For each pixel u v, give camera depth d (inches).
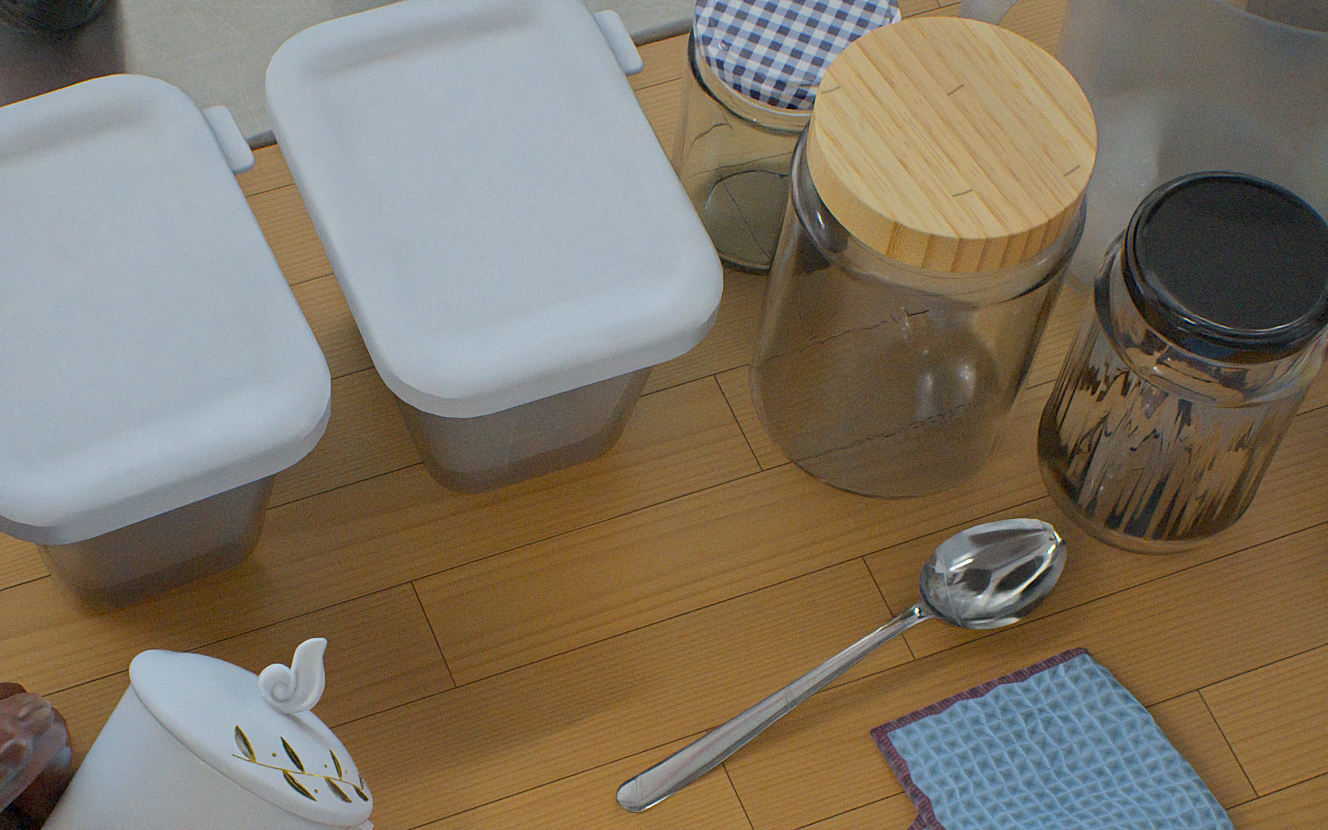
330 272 40.27
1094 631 38.07
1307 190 42.21
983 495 39.06
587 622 37.63
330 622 37.38
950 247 33.86
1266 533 39.05
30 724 31.36
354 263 35.28
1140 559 38.70
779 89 36.77
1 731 31.02
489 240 35.74
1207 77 43.21
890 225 33.87
